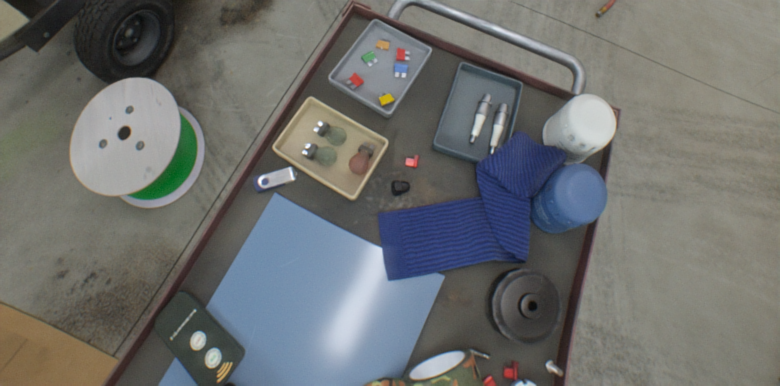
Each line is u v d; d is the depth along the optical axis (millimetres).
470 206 427
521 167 445
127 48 1317
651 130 1339
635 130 1340
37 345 872
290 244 396
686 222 1124
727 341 938
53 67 1380
